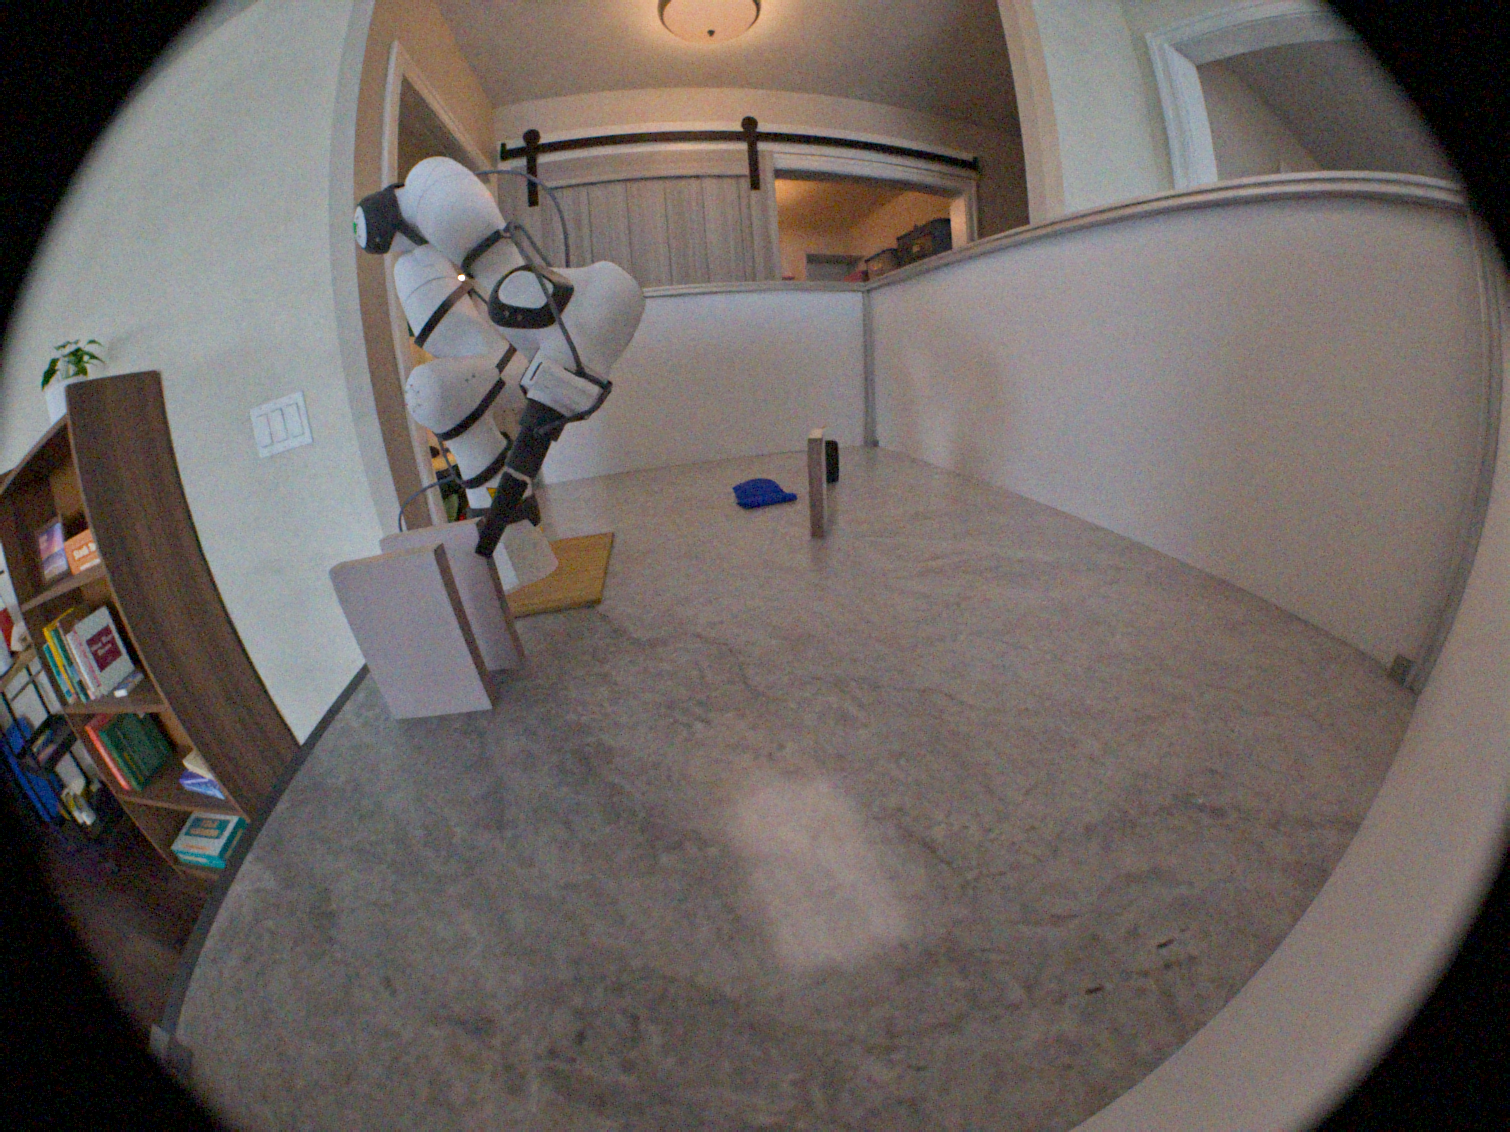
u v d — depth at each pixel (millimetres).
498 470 661
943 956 209
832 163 1597
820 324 1606
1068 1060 132
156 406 493
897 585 666
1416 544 254
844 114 1519
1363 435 313
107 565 373
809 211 3062
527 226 1401
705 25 880
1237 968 136
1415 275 162
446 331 594
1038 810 295
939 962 206
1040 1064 136
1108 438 777
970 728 388
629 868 282
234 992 111
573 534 999
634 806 335
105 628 497
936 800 321
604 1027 177
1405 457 256
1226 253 435
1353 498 344
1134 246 591
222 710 651
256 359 589
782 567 754
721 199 1547
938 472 1323
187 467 594
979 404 1152
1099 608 550
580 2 748
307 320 604
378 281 686
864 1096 140
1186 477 624
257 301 546
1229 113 694
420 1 480
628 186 1446
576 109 1292
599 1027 177
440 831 297
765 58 1186
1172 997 141
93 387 297
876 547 807
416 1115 100
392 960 189
